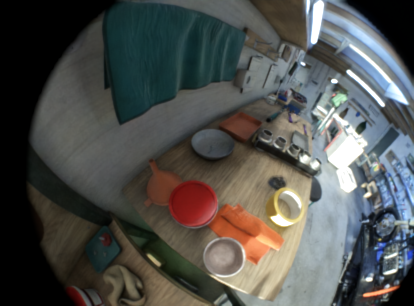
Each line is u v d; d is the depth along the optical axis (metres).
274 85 1.005
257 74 0.527
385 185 1.450
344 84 2.264
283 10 0.115
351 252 0.813
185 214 0.181
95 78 0.066
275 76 0.846
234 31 0.147
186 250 0.208
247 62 0.395
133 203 0.232
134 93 0.104
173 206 0.185
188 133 0.404
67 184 0.083
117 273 0.117
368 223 0.861
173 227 0.231
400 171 0.956
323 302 0.546
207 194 0.211
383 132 1.988
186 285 0.405
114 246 0.164
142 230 0.372
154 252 0.465
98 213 0.151
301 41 0.321
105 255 0.136
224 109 0.519
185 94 0.277
